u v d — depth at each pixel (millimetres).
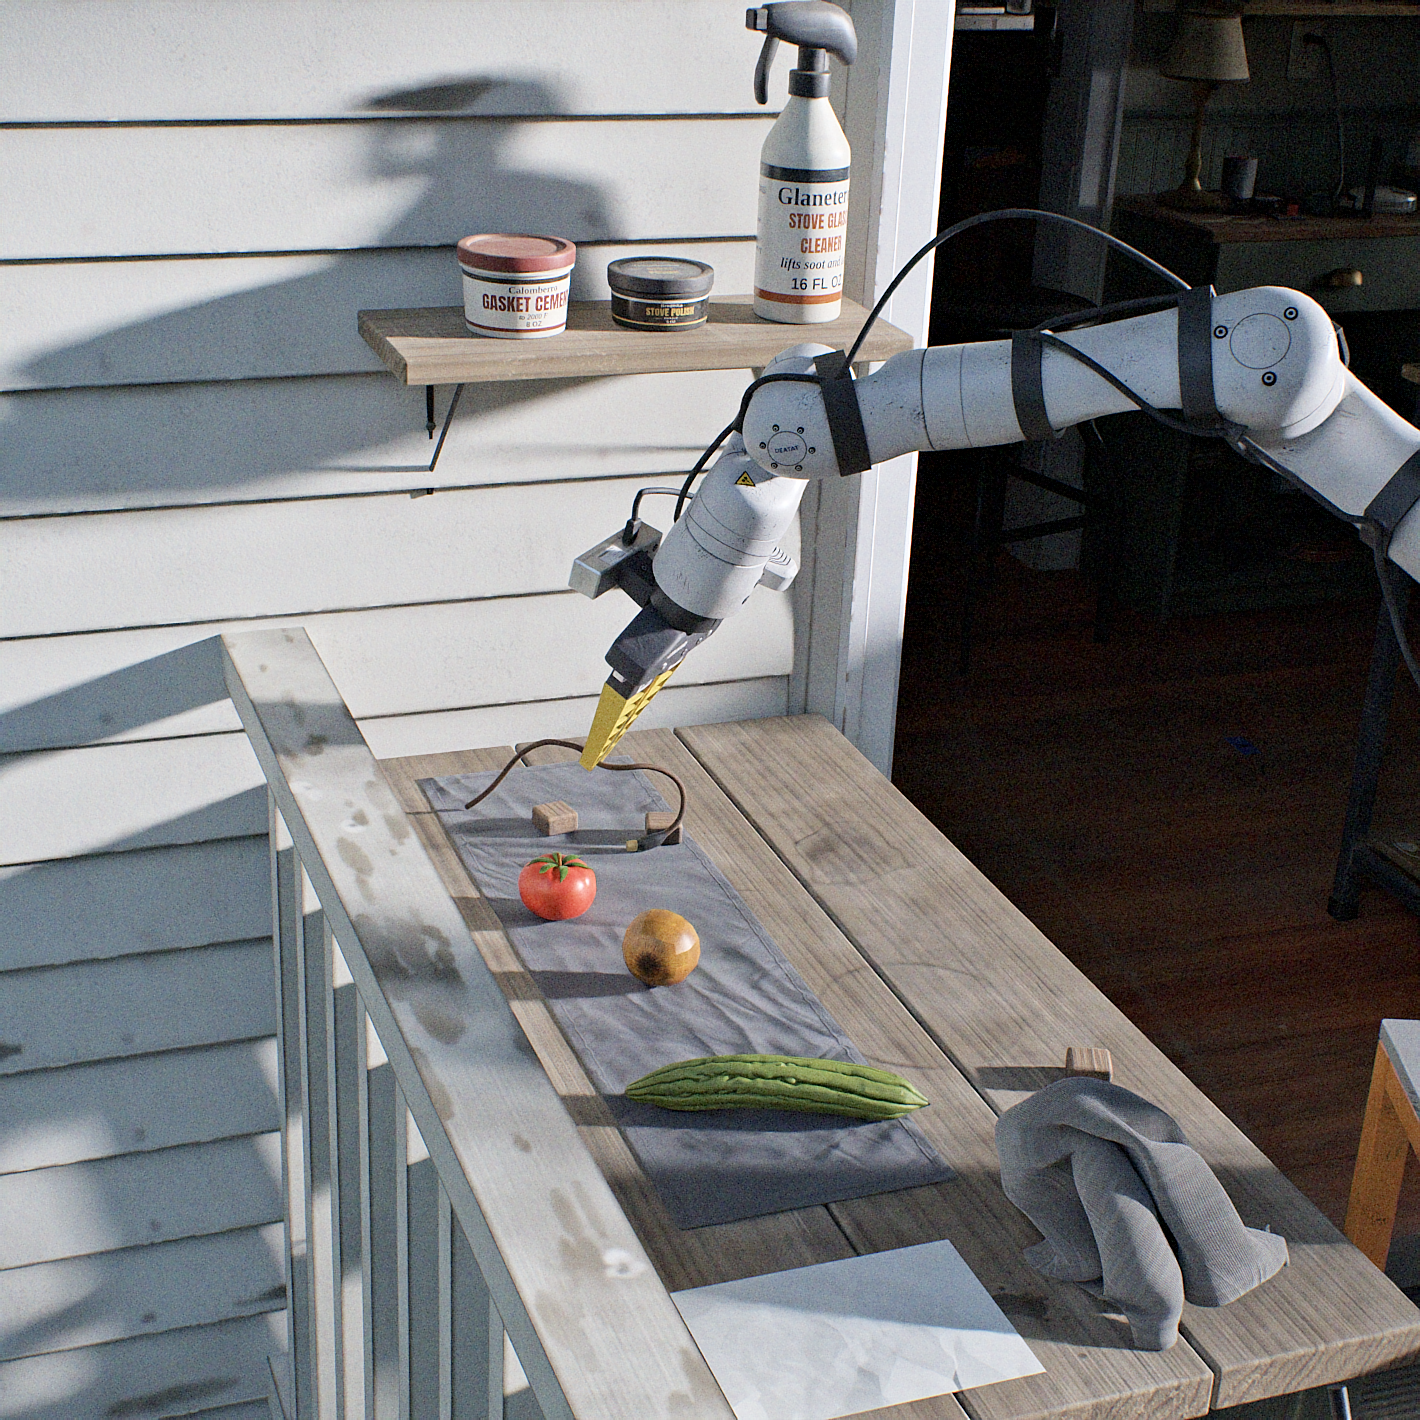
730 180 1904
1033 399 1495
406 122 1797
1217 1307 1329
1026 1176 1345
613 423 1952
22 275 1741
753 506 1599
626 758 1997
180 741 1933
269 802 1869
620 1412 1047
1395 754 4038
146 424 1816
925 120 1933
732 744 2038
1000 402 1505
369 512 1911
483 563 1960
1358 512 1472
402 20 1764
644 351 1761
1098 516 4342
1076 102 4492
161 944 1992
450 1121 1259
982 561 4895
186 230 1764
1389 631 3263
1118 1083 1548
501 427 1919
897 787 3821
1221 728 4112
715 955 1684
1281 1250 1348
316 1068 1822
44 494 1805
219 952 2023
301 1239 2016
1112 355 1475
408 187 1813
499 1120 1262
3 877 1925
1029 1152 1332
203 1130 2080
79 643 1869
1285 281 4331
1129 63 4491
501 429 1919
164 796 1943
